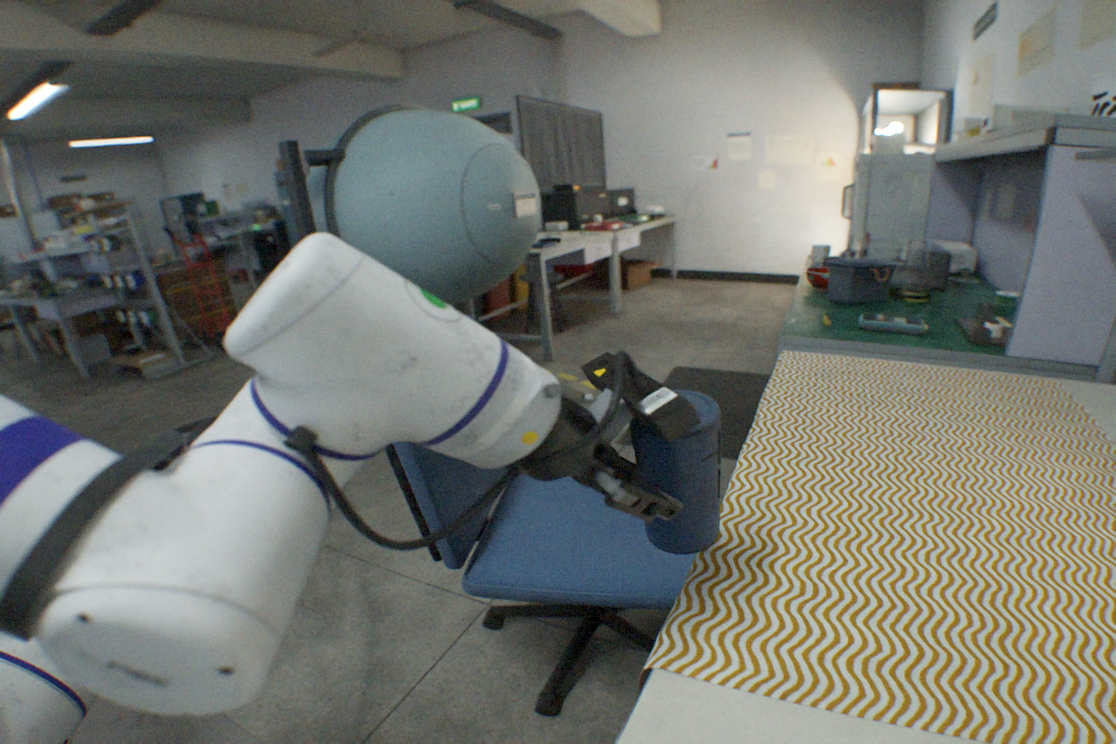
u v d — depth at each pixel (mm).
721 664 417
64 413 2923
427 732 1003
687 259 5316
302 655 1210
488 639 1258
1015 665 364
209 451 267
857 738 332
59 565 168
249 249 8187
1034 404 820
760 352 3149
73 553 172
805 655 414
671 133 4752
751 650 427
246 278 8191
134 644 166
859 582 490
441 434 322
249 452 273
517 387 333
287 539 244
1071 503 555
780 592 490
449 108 5556
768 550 552
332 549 1634
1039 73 1347
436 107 5613
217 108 6347
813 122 4174
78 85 4398
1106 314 893
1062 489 584
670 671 416
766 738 344
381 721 1029
